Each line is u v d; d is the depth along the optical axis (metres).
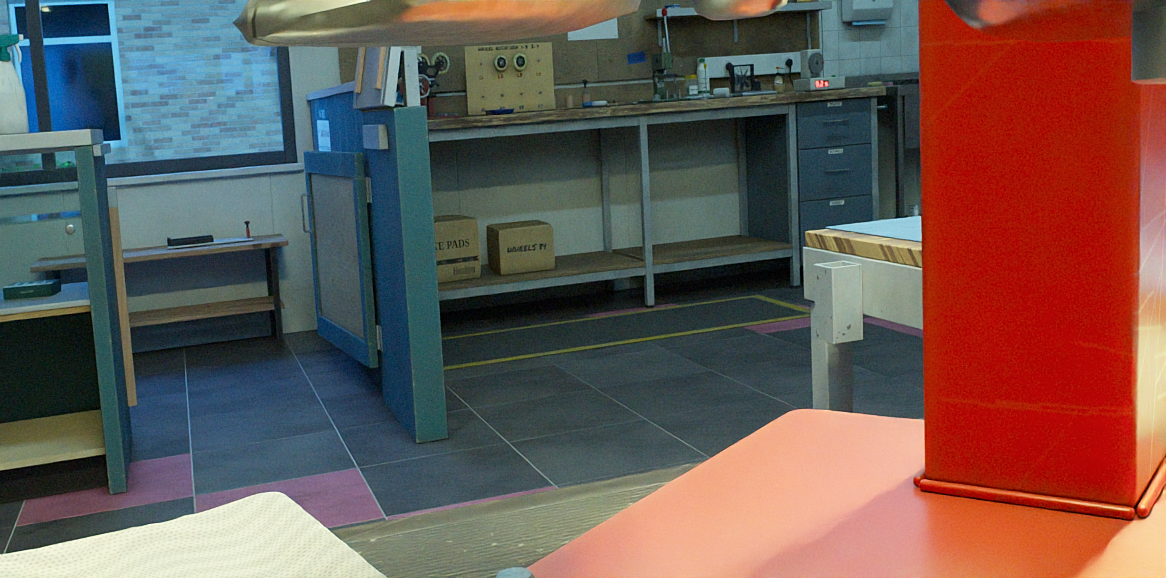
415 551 0.479
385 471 3.622
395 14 0.255
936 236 0.453
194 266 5.927
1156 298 0.446
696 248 6.444
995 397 0.447
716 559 0.413
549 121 5.808
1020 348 0.439
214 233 5.944
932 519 0.436
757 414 3.960
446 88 6.254
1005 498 0.446
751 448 0.538
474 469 3.578
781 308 5.794
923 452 0.515
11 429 3.915
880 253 1.201
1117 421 0.423
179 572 0.421
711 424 3.880
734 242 6.583
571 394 4.410
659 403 4.191
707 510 0.462
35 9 5.602
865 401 4.025
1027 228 0.432
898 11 7.178
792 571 0.398
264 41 0.265
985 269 0.443
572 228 6.601
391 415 4.290
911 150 7.320
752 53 6.852
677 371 4.656
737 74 6.545
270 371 5.201
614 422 3.987
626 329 5.546
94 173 3.478
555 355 5.113
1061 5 0.175
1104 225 0.417
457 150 6.332
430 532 0.499
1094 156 0.416
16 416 4.041
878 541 0.419
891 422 0.563
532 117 5.729
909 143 6.576
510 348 5.293
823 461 0.512
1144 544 0.400
